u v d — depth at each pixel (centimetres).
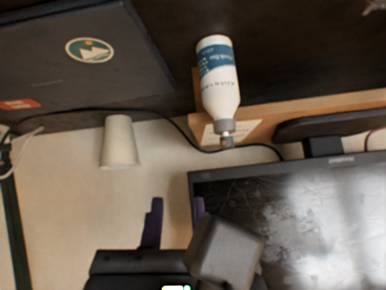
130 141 55.9
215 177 43.5
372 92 34.2
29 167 66.9
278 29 31.9
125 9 23.1
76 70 32.4
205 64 31.3
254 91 51.4
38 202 64.9
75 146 66.5
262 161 60.7
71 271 60.8
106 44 27.8
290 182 42.4
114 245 60.8
